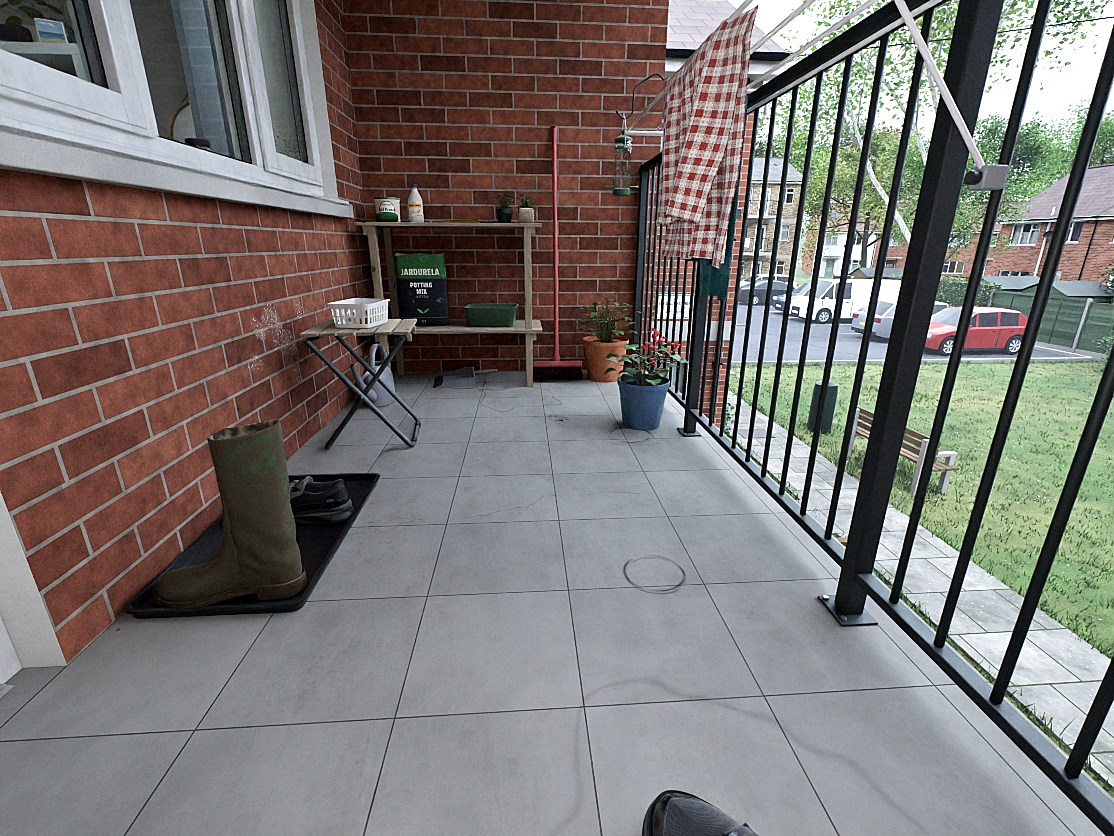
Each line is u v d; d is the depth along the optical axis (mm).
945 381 796
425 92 2558
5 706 832
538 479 1648
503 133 2642
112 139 1115
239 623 1018
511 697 854
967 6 728
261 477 990
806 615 1048
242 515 1010
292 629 1003
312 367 2002
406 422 2165
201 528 1299
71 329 936
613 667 916
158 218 1167
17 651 897
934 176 792
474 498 1523
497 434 2035
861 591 1024
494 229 2786
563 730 797
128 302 1073
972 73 739
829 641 979
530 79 2575
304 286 1943
